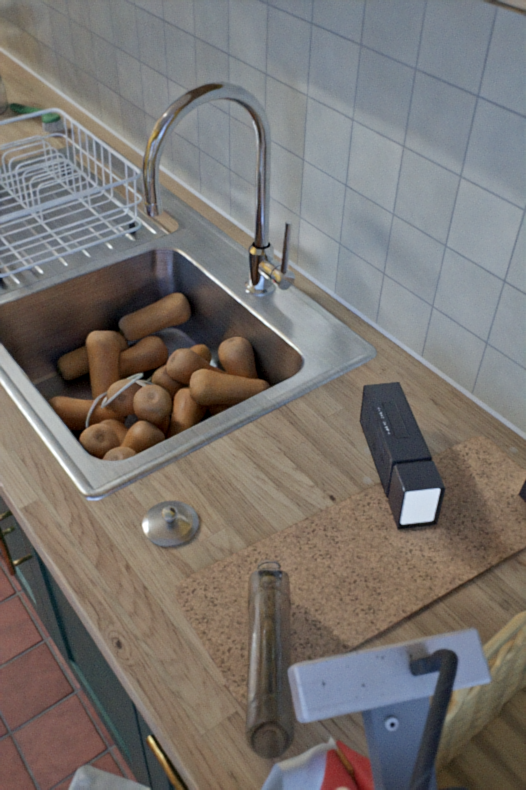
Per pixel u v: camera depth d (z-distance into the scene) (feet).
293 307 4.096
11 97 6.033
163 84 4.744
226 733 2.467
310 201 4.014
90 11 5.128
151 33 4.614
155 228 4.689
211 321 4.483
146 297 4.658
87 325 4.501
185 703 2.537
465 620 2.772
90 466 3.268
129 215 4.795
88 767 2.705
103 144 4.586
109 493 3.166
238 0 3.820
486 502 3.146
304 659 2.638
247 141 4.258
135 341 4.759
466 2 2.775
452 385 3.679
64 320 4.385
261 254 4.009
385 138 3.384
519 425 3.436
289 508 3.129
